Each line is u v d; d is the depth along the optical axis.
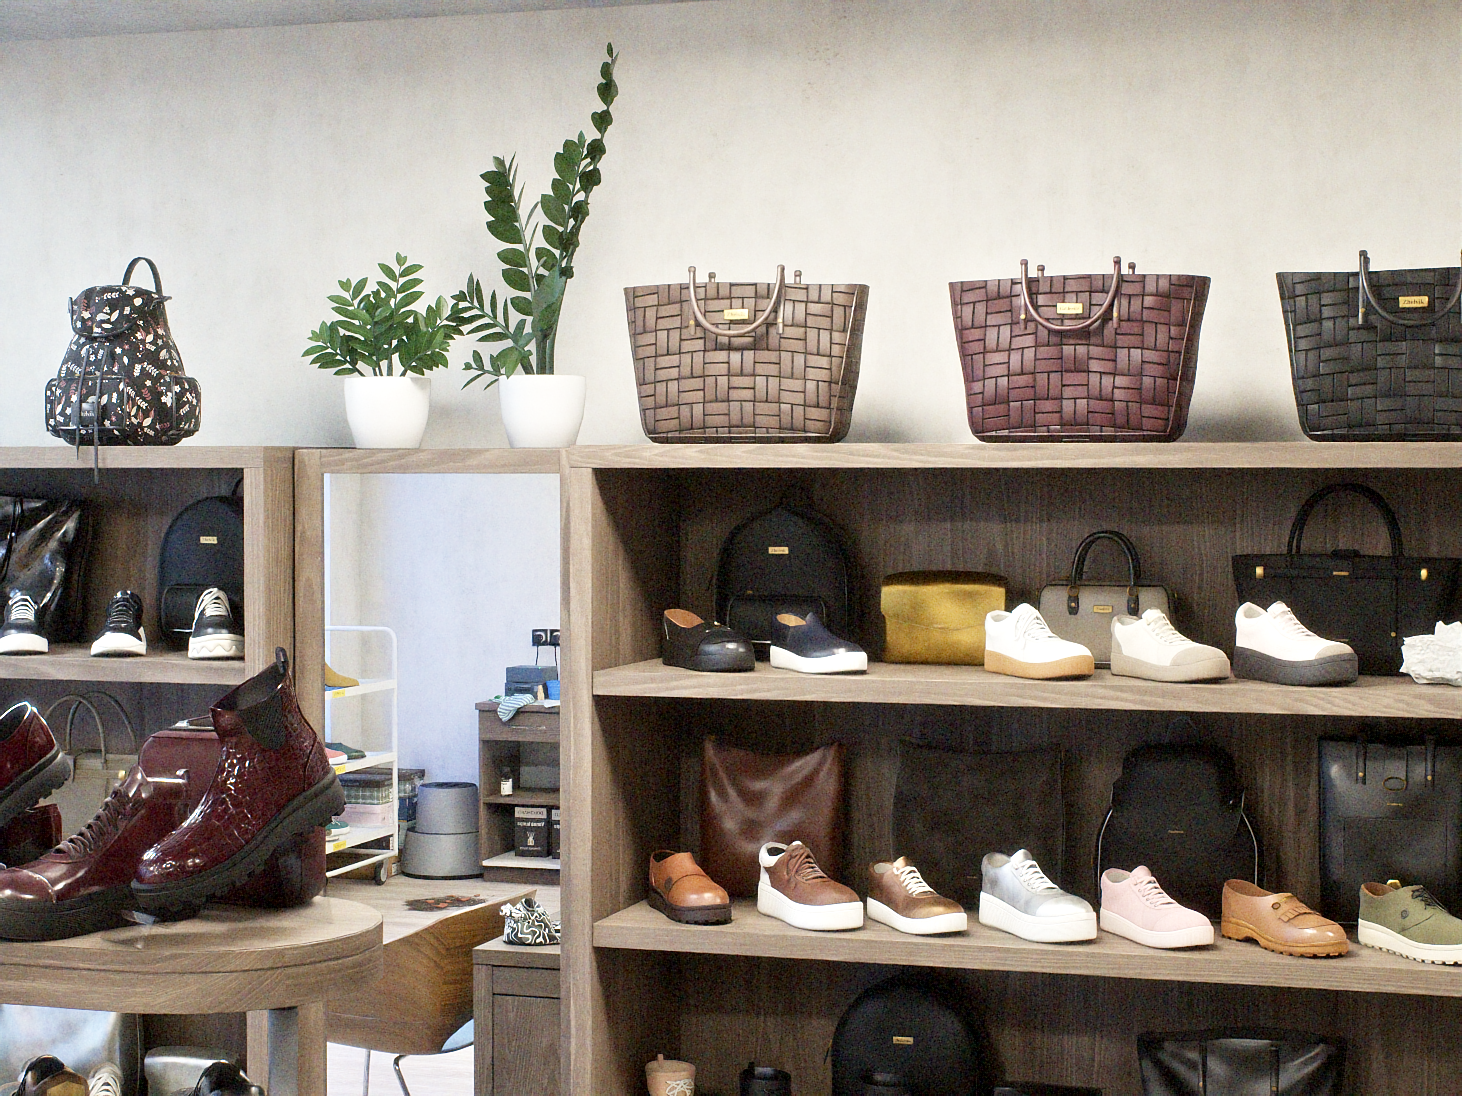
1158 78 4.644
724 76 4.887
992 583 4.586
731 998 4.901
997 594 4.581
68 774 2.965
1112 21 4.665
